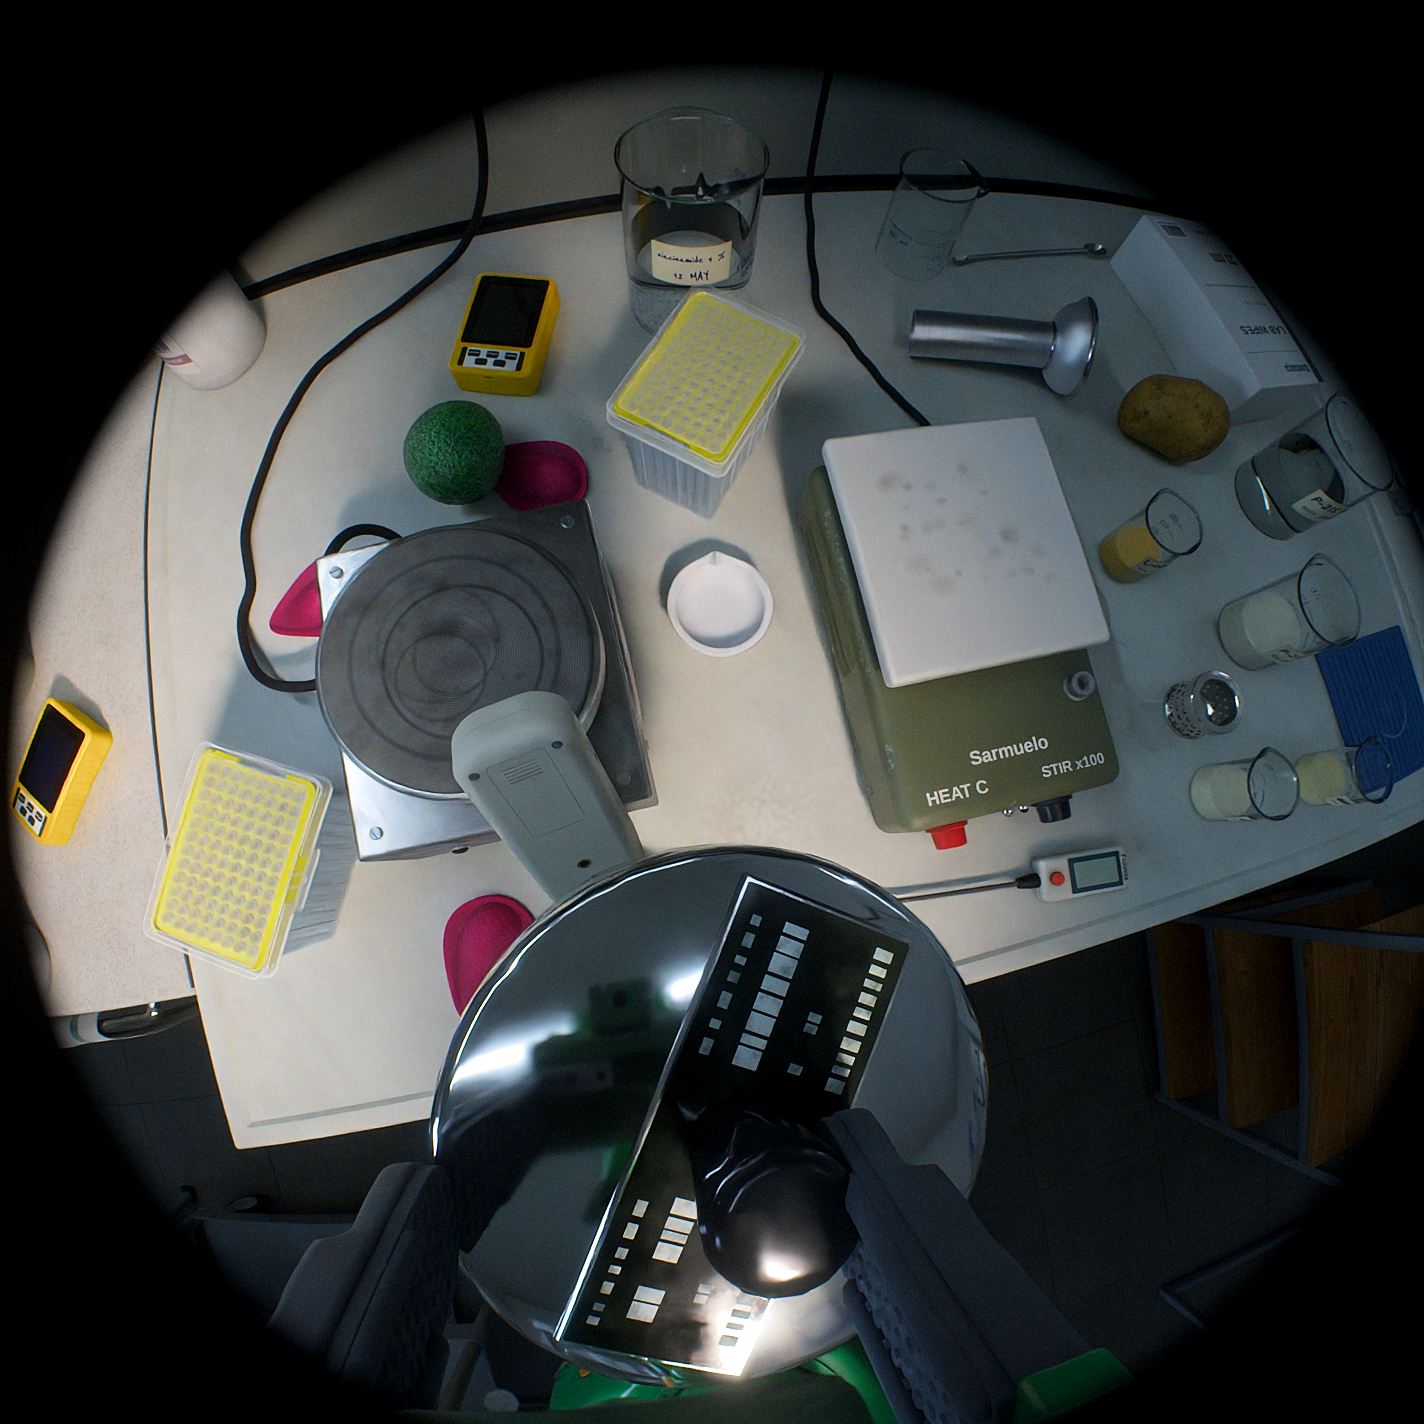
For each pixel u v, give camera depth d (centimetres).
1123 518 53.6
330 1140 123.9
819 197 54.7
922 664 39.1
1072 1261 134.1
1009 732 42.3
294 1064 43.4
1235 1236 137.8
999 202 56.7
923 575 39.7
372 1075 43.9
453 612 34.8
